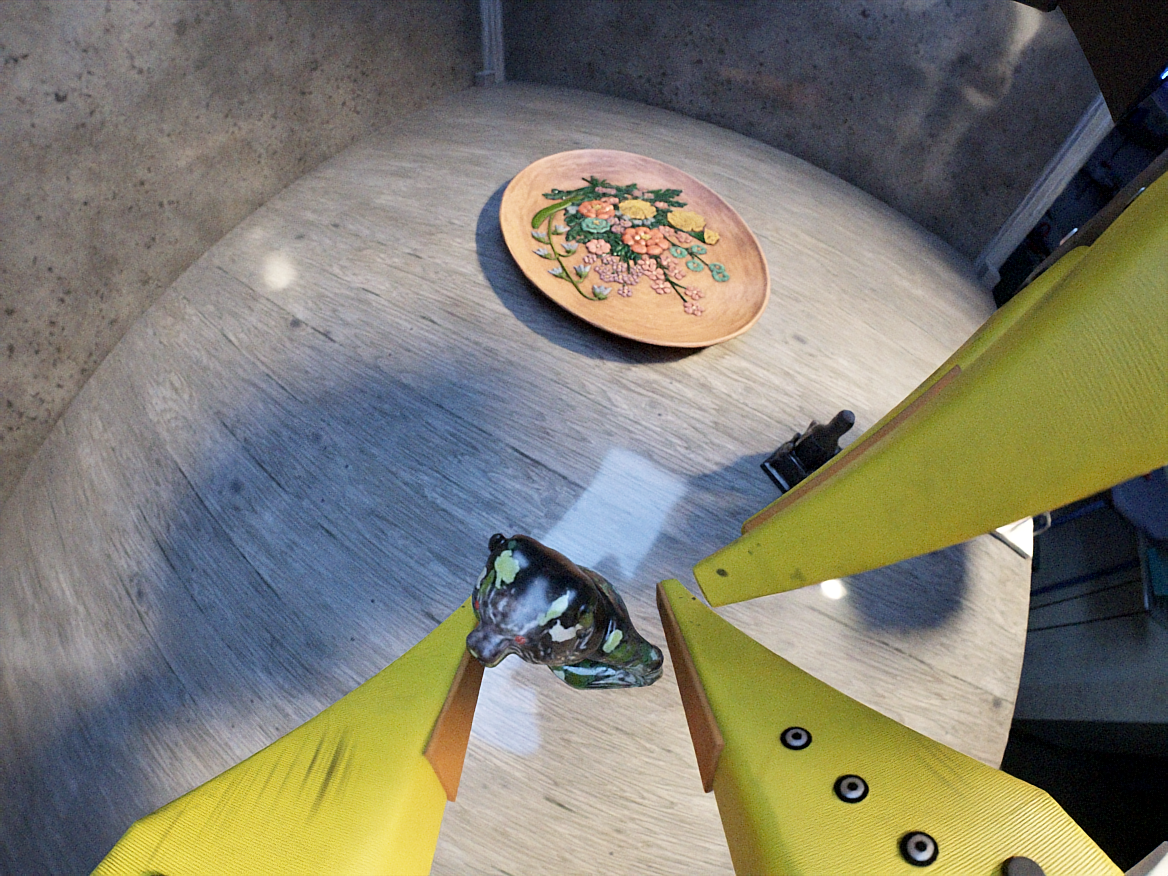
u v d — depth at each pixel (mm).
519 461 334
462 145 605
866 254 515
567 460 337
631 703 251
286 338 390
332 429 341
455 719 52
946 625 267
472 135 627
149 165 314
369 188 539
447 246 460
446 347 386
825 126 581
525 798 214
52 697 165
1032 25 200
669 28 565
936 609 275
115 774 153
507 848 193
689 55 600
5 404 232
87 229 274
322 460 326
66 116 173
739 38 522
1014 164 381
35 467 284
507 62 778
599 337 397
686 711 58
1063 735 553
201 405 347
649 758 231
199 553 274
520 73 796
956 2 253
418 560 293
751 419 361
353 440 337
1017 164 377
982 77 316
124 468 303
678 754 232
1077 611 620
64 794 121
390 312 407
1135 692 325
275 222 508
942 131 438
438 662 62
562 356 385
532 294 422
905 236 571
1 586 198
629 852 194
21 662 168
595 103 729
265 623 256
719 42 548
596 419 355
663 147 621
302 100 478
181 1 203
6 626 179
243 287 435
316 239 477
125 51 189
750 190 566
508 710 246
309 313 408
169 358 378
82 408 336
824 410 371
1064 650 605
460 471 328
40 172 178
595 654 73
